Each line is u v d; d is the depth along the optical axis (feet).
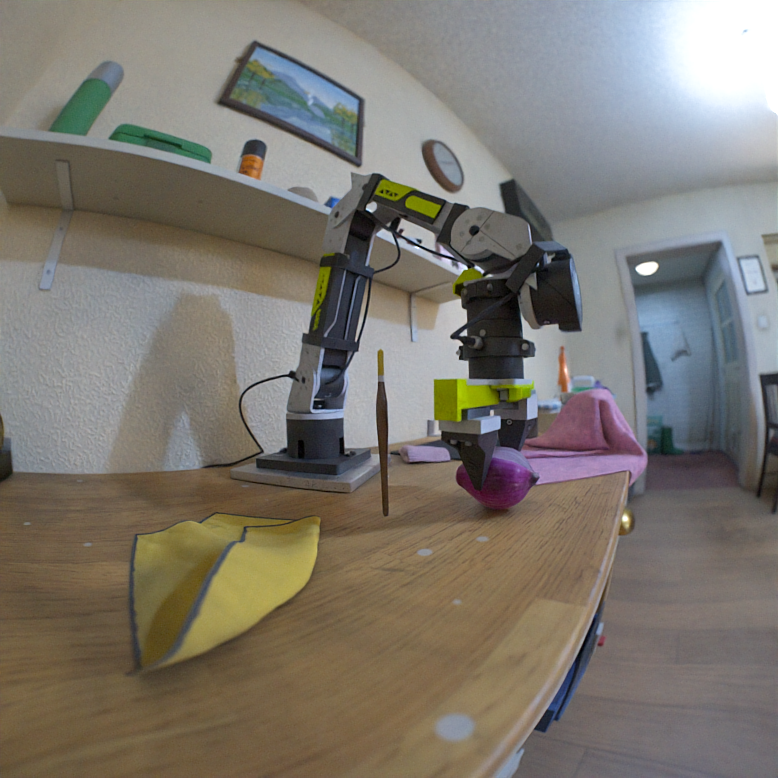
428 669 0.295
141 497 0.885
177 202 1.265
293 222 1.668
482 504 0.928
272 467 1.375
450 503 1.031
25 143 0.399
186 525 0.657
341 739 0.166
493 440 0.833
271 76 1.922
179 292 1.531
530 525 0.769
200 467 1.538
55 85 0.571
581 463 1.372
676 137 3.819
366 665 0.305
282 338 2.036
